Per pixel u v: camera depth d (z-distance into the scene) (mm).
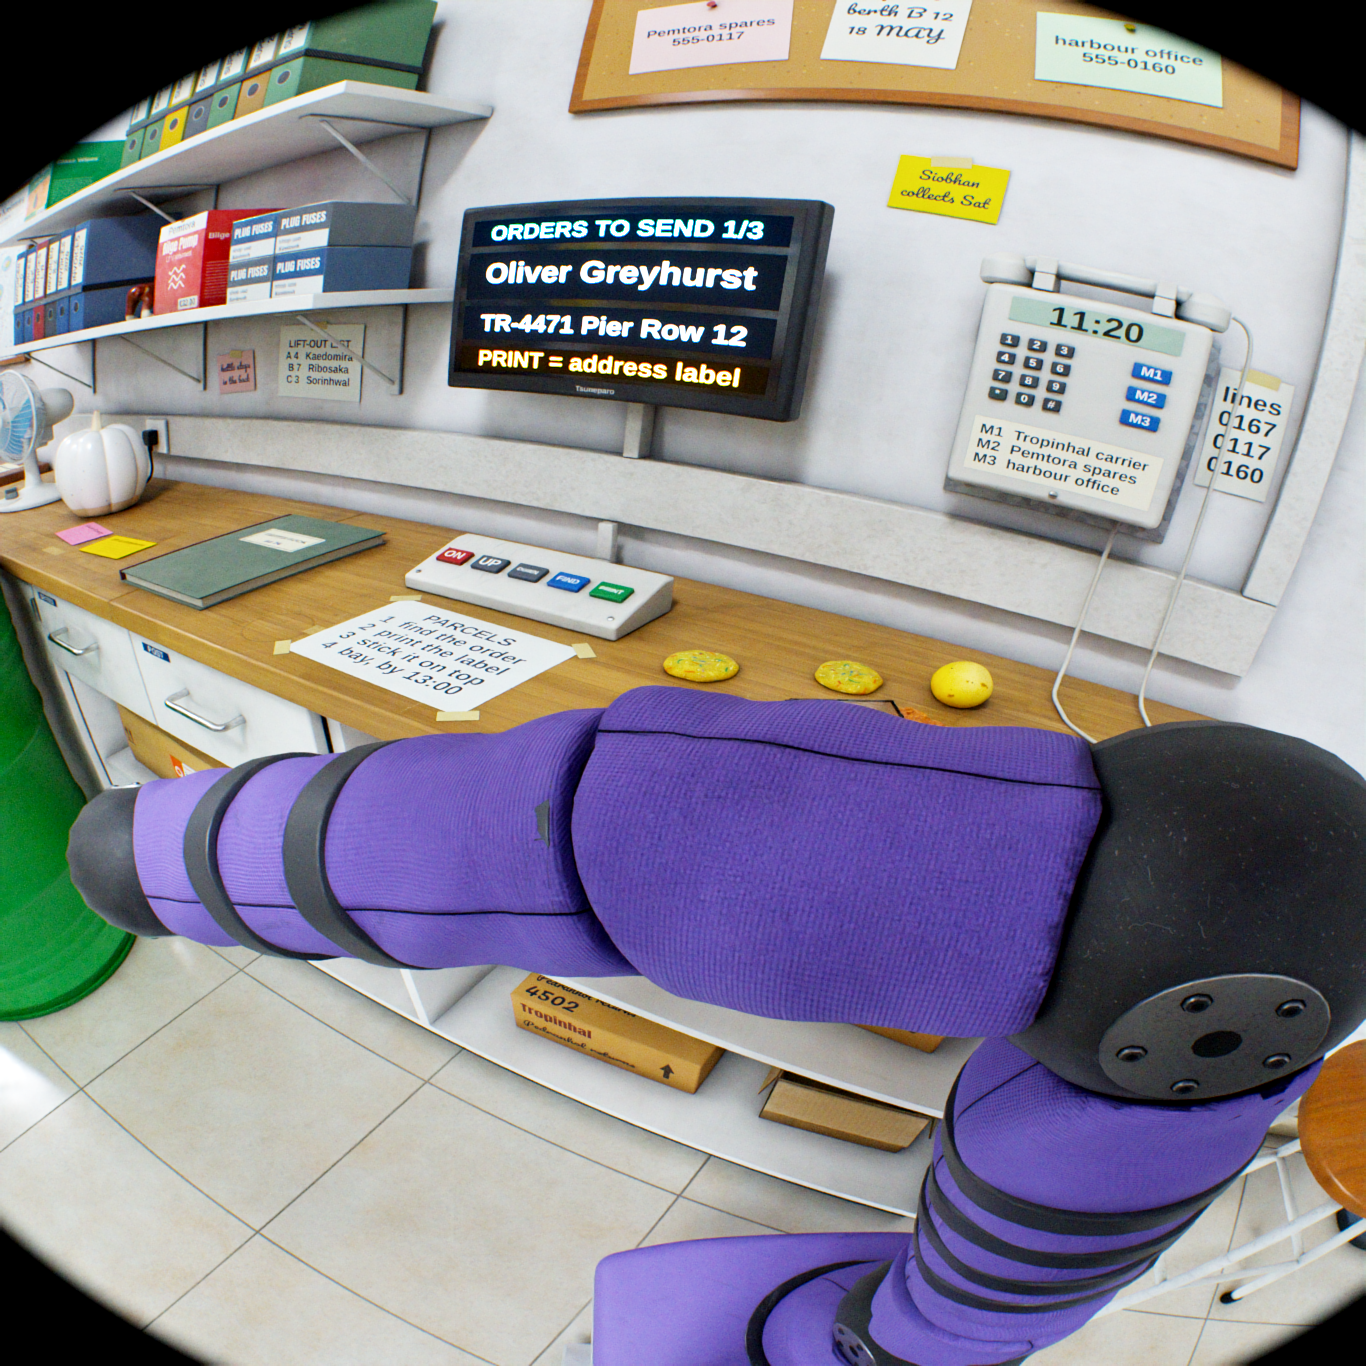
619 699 168
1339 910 106
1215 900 113
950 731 159
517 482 1011
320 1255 812
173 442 1286
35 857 1023
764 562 966
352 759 199
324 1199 912
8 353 1071
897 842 135
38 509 1196
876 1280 311
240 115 602
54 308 955
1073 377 620
